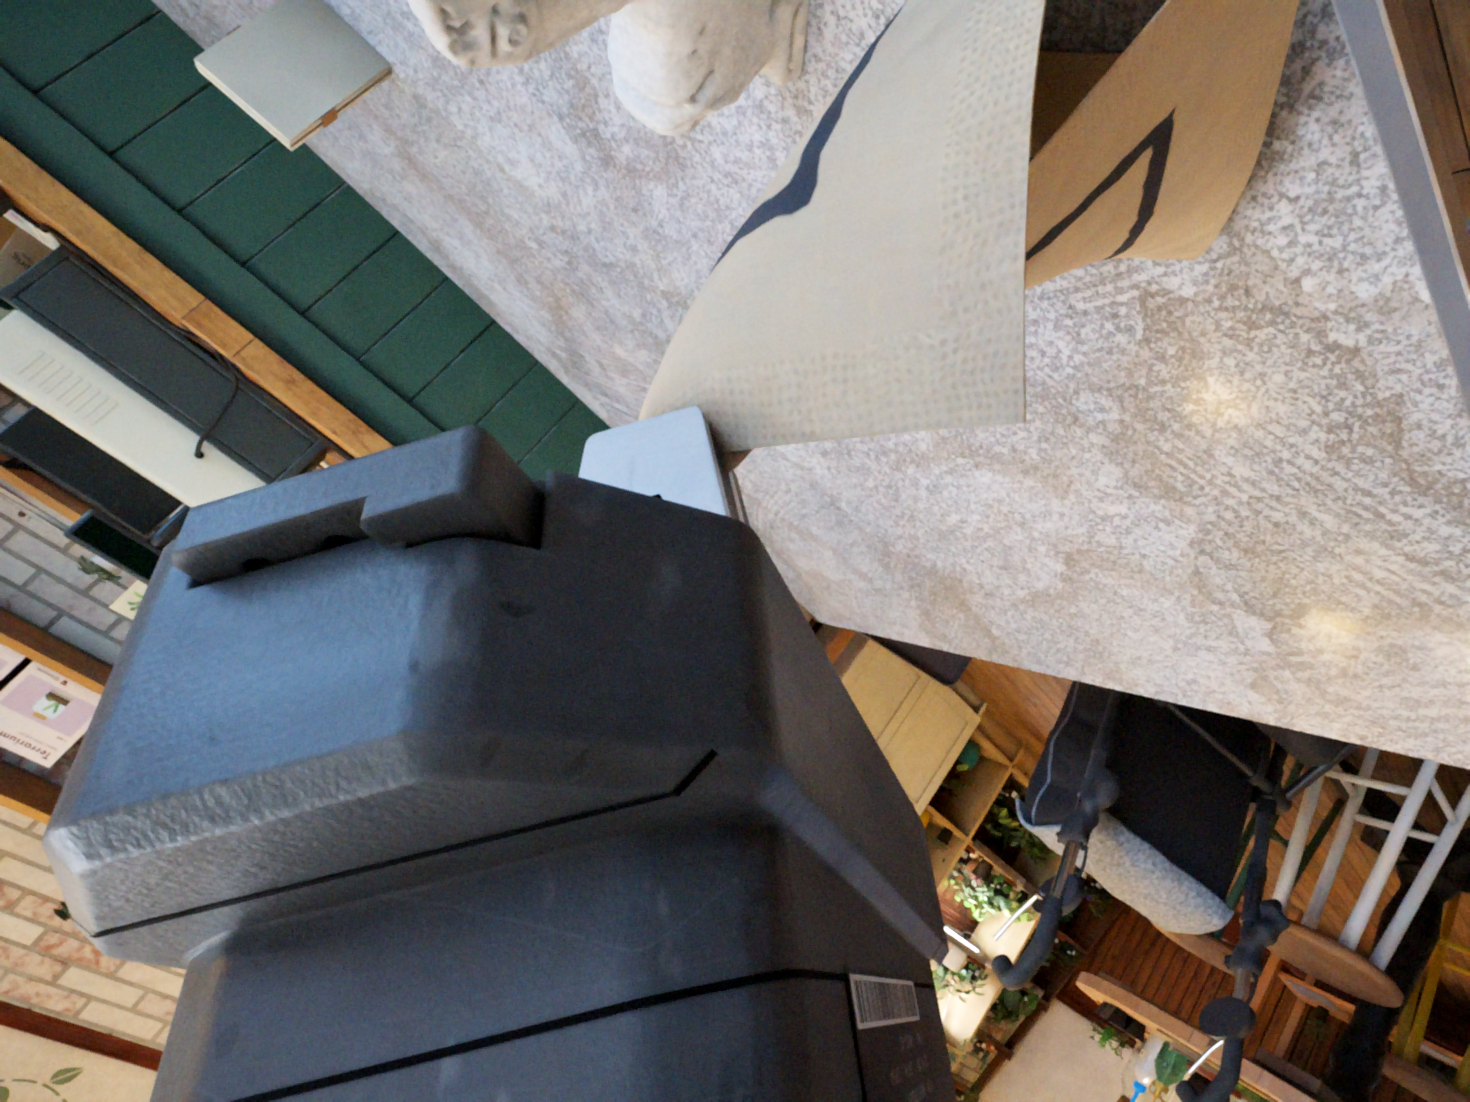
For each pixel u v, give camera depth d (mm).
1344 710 519
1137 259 324
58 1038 2240
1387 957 1615
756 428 132
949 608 792
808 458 686
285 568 52
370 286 1049
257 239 973
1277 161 259
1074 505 505
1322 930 3709
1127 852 1245
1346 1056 1843
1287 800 1422
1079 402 419
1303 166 255
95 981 2293
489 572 51
